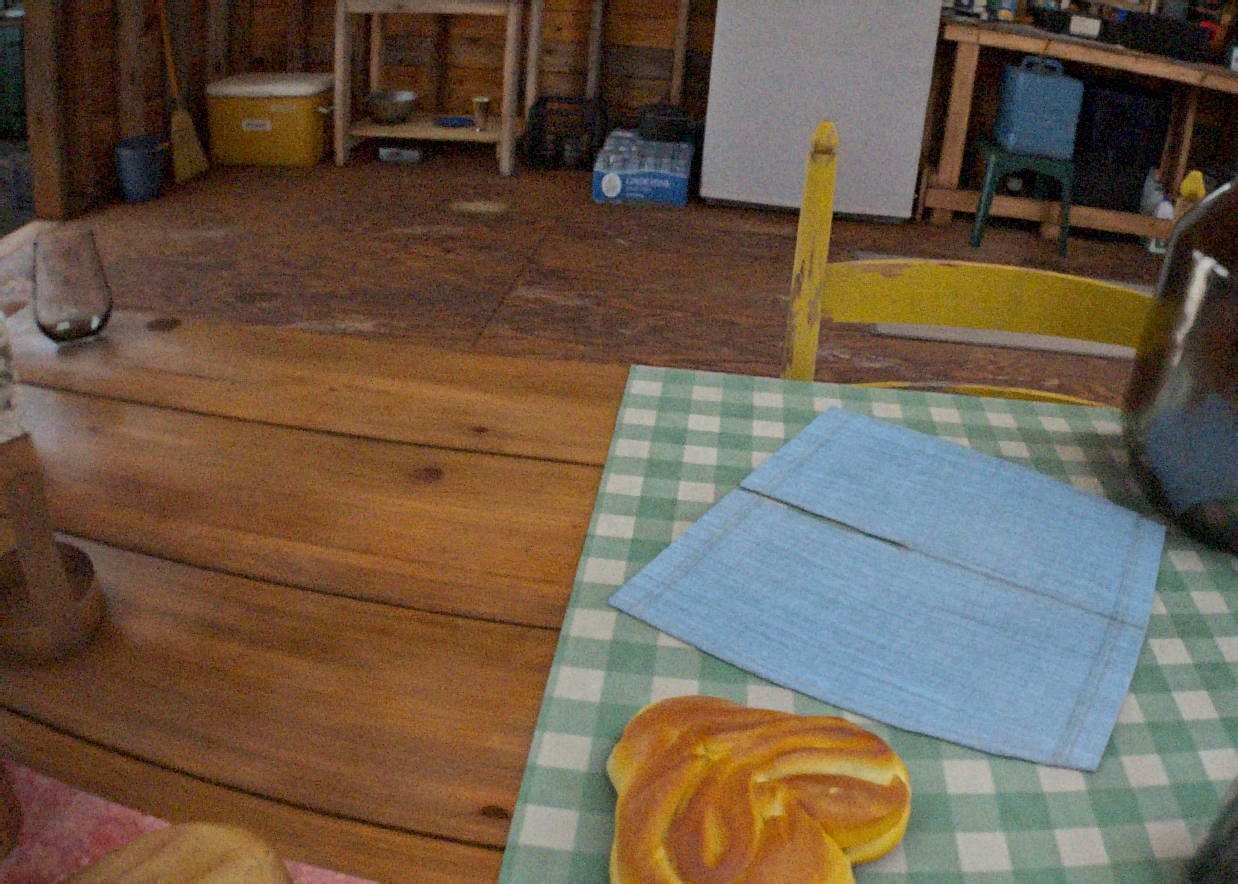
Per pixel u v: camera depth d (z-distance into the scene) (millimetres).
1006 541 642
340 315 2625
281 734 407
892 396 838
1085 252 4019
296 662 456
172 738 383
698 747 397
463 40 4531
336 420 692
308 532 562
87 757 353
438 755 419
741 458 716
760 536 622
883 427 777
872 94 3718
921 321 896
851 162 3825
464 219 3525
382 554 556
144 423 640
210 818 347
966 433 789
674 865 337
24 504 365
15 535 366
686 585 566
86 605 423
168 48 3529
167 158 3896
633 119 4383
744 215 3915
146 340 764
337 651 471
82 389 667
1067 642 546
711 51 4589
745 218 3877
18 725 353
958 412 823
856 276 867
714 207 3976
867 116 3753
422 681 464
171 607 469
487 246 3275
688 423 755
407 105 4196
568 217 3661
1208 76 3820
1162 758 459
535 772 420
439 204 3669
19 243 2857
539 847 378
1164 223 4048
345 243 3170
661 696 481
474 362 810
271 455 634
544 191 3957
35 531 378
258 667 445
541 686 476
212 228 3190
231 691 424
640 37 4554
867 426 775
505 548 582
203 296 2631
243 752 390
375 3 3798
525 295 2907
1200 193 841
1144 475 689
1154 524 676
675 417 762
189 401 681
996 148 3877
